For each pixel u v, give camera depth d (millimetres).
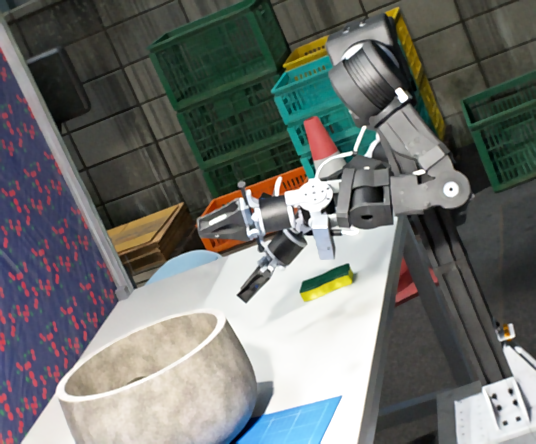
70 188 3225
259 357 2472
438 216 2299
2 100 3043
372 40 2099
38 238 2969
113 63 6405
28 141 3099
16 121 3075
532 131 5251
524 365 2357
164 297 3133
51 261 2991
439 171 2054
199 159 5965
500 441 2331
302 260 2945
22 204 2952
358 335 2365
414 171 2270
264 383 2337
